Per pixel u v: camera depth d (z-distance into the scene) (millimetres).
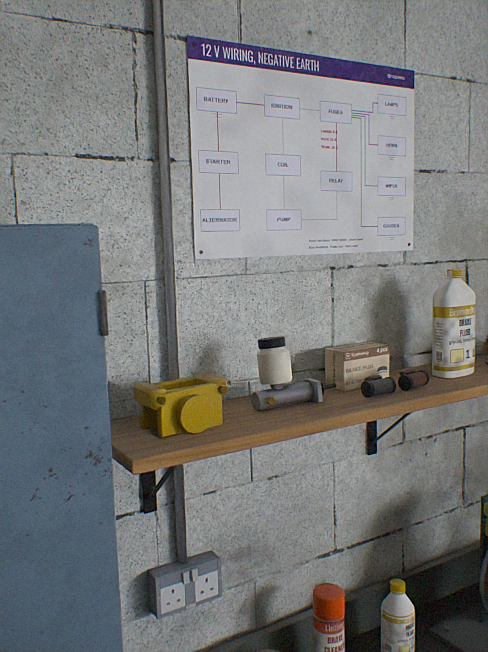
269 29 1293
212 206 1261
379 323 1526
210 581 1298
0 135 1051
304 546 1474
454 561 1681
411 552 1664
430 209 1577
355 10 1400
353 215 1447
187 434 1089
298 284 1393
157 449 1015
